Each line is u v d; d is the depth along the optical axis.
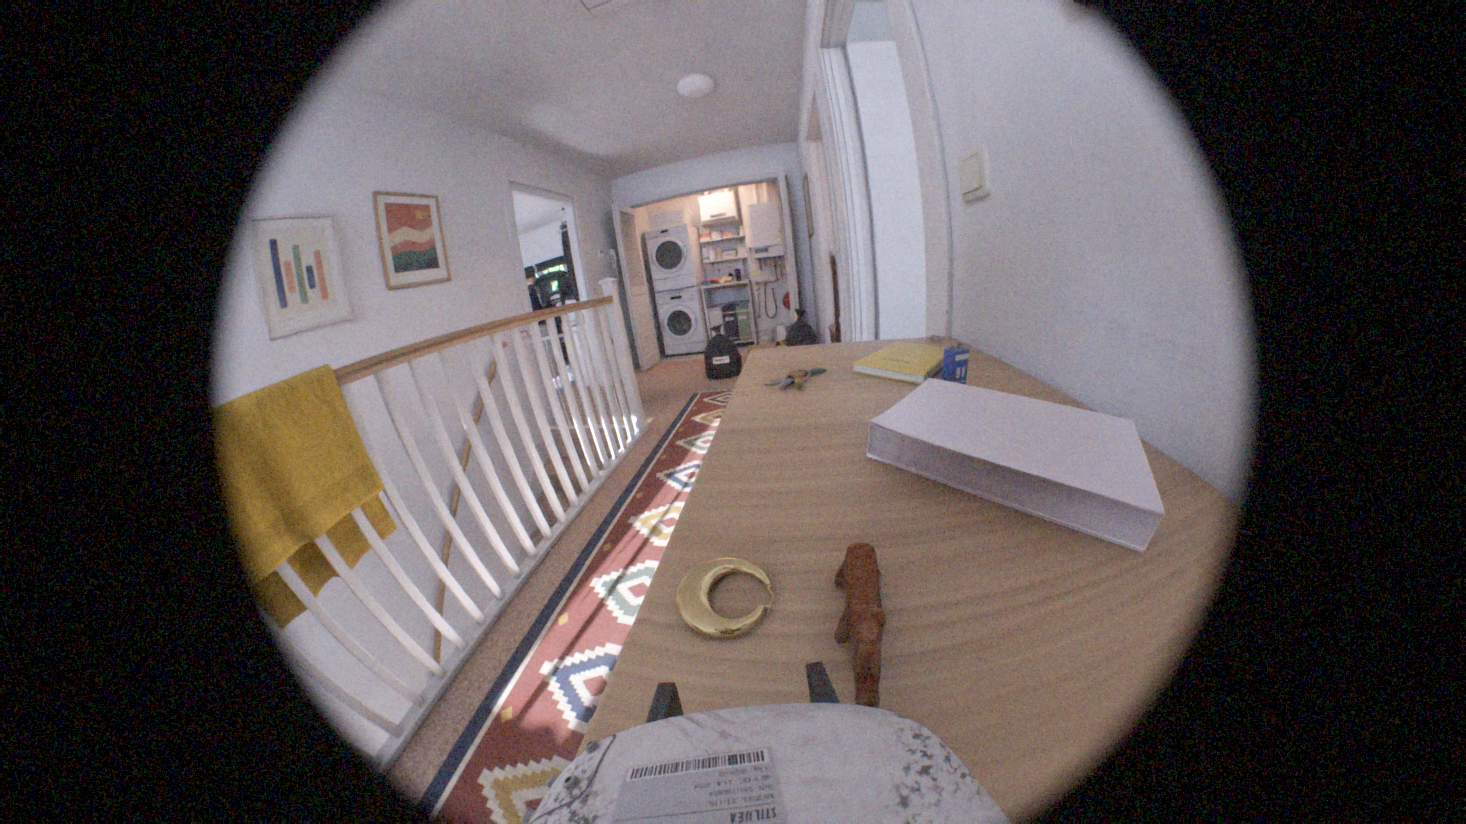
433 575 1.217
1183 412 0.116
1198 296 0.095
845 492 0.190
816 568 0.140
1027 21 0.148
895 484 0.188
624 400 1.961
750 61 1.544
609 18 0.975
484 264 1.779
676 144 2.779
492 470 0.949
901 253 1.271
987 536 0.131
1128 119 0.106
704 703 0.085
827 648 0.100
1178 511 0.084
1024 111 0.221
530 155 2.079
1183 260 0.102
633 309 3.568
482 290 1.780
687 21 1.109
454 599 1.300
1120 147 0.126
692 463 1.725
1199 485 0.087
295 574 0.277
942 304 0.545
